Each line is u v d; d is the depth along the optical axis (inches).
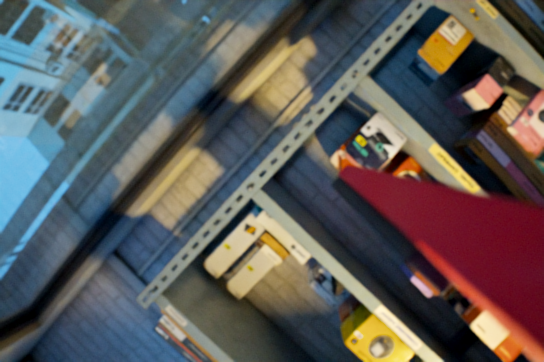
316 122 39.40
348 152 42.20
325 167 57.03
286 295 58.29
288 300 58.29
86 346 61.94
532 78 39.29
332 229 57.27
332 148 56.83
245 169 58.14
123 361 61.36
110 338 61.40
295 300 58.19
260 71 51.89
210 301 48.99
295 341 58.44
